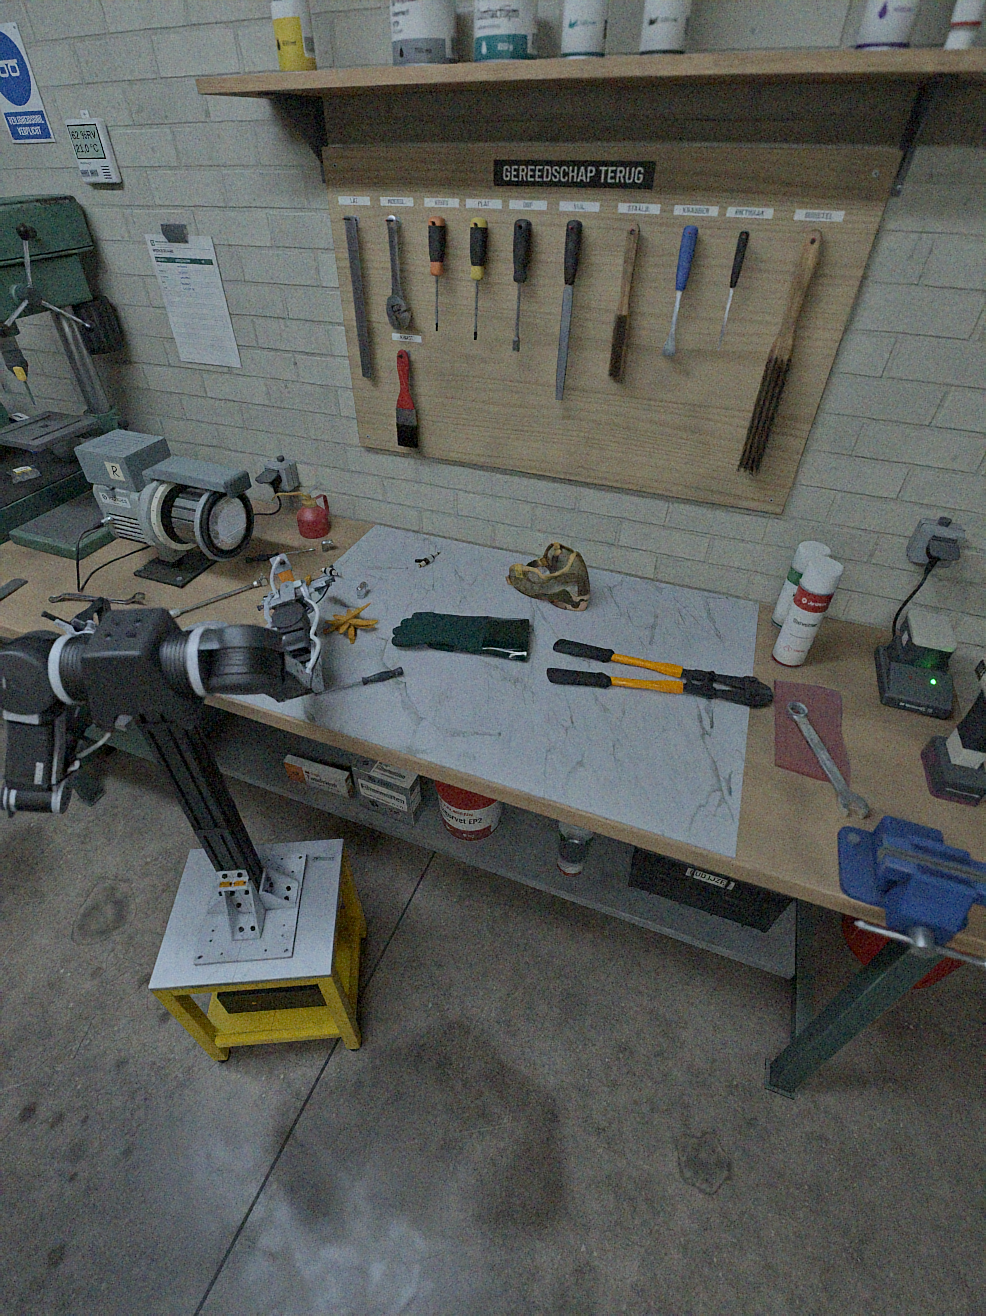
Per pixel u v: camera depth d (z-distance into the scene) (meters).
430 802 1.898
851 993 1.156
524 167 1.108
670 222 1.078
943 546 1.170
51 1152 1.376
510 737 1.146
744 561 1.430
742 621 1.416
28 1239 1.261
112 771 2.225
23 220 1.355
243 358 1.609
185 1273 1.225
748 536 1.391
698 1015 1.598
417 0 0.921
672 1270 1.228
